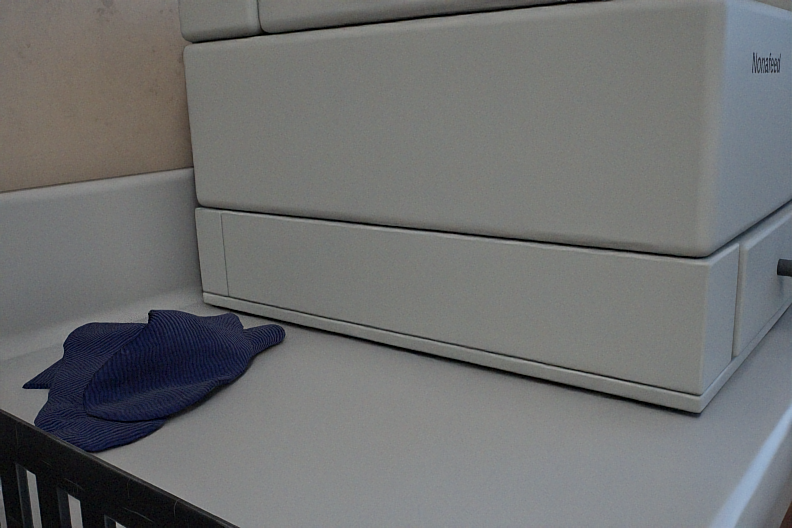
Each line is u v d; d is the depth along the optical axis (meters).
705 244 0.326
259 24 0.470
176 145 0.588
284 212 0.486
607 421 0.347
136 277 0.541
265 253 0.503
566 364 0.380
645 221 0.339
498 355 0.405
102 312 0.522
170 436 0.349
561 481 0.296
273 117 0.472
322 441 0.338
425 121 0.401
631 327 0.354
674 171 0.326
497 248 0.390
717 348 0.353
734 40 0.316
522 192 0.374
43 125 0.503
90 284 0.512
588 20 0.335
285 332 0.494
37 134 0.500
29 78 0.491
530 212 0.374
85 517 0.197
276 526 0.273
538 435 0.336
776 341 0.441
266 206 0.494
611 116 0.338
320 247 0.470
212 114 0.507
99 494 0.190
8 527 0.231
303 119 0.456
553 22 0.346
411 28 0.395
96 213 0.510
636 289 0.348
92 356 0.437
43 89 0.500
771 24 0.366
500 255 0.390
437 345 0.429
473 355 0.415
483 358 0.411
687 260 0.332
